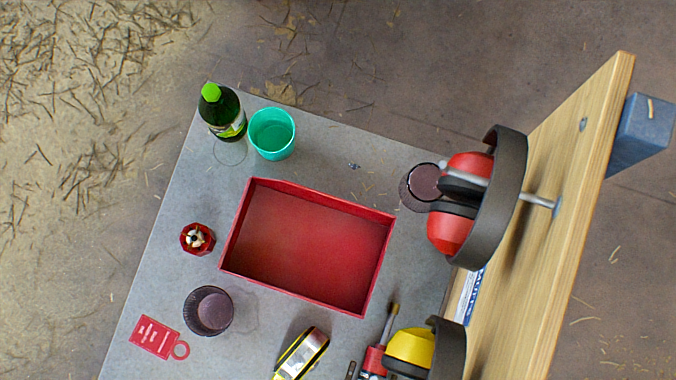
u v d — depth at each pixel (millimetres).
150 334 1293
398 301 1304
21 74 2253
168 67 2258
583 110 747
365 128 2227
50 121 2231
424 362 792
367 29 2277
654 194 2204
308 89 2249
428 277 1310
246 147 1344
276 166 1339
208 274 1310
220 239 1320
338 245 1314
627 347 2137
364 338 1295
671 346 2138
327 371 1286
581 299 2158
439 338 716
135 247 2177
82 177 2206
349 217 1322
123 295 2156
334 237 1317
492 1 2292
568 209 681
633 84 2254
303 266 1309
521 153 731
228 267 1308
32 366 2125
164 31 2274
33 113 2234
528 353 656
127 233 2183
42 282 2161
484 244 730
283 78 2253
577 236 659
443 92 2248
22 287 2159
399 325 1298
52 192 2199
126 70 2255
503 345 760
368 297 1197
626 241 2183
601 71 724
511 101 2245
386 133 2229
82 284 2161
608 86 682
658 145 654
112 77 2250
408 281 1309
